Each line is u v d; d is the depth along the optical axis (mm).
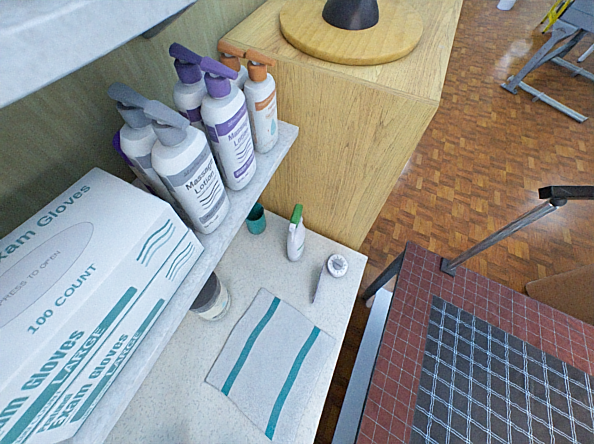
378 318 1409
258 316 767
